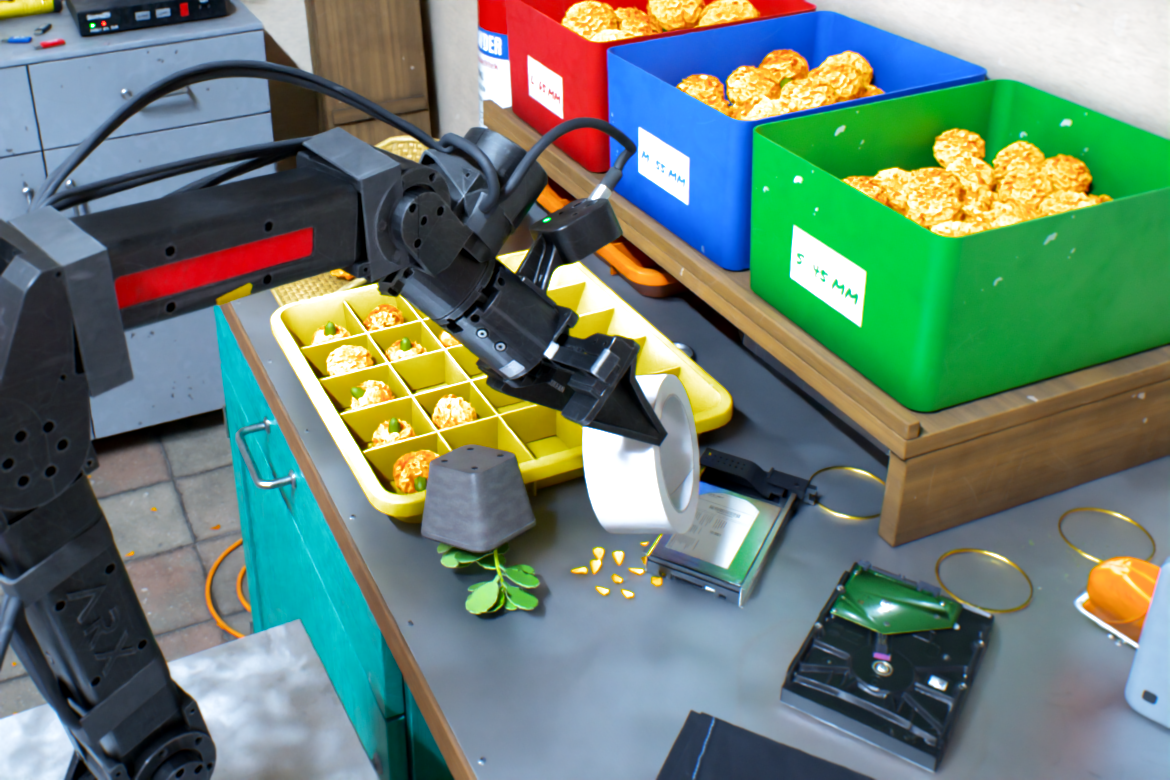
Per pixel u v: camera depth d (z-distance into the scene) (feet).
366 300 4.144
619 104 4.119
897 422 2.972
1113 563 2.635
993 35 3.809
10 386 1.769
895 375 3.072
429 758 3.461
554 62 4.527
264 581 5.246
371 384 3.640
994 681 2.713
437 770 3.493
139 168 7.175
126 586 2.111
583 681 2.765
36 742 2.829
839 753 2.562
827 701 2.626
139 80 6.968
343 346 3.825
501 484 2.966
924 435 2.977
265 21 8.244
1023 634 2.832
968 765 2.521
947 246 2.819
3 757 2.795
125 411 7.777
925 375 2.992
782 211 3.379
